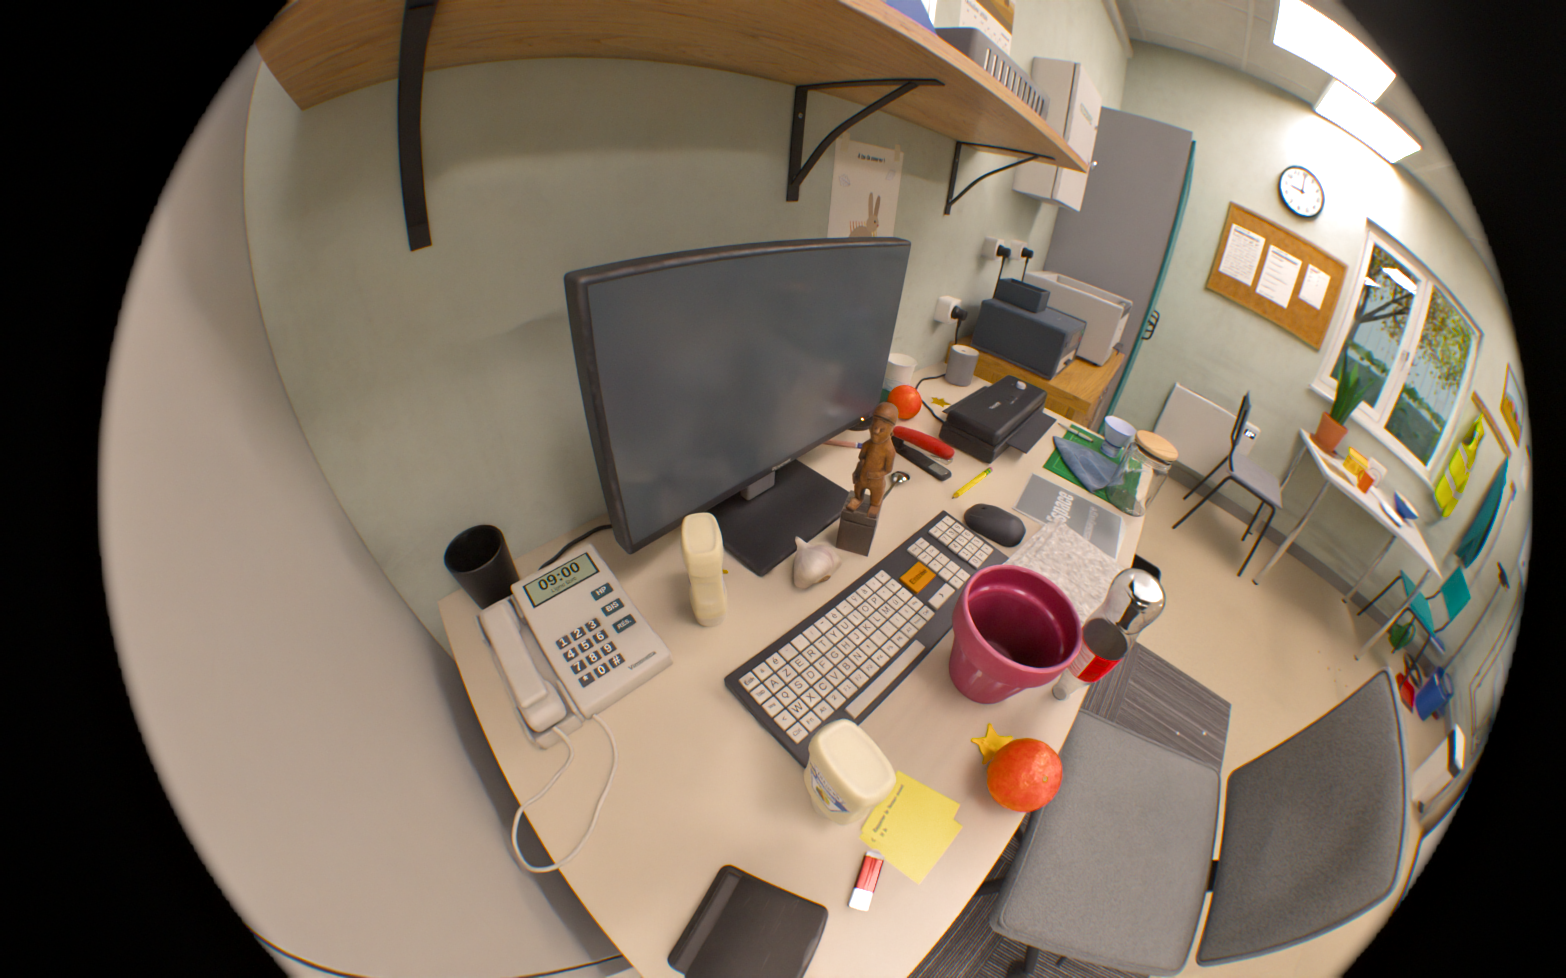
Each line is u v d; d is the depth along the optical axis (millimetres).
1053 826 541
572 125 342
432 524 442
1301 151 940
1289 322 1455
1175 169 1068
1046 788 324
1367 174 645
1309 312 1336
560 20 190
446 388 393
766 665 463
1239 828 418
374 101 170
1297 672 1181
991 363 1220
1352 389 1168
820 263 483
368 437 336
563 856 288
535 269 409
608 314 322
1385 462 1176
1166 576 1660
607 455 395
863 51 318
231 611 91
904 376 1020
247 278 144
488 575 451
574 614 462
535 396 488
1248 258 1497
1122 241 1365
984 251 1162
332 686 172
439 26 123
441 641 507
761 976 197
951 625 541
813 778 326
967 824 353
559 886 317
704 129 454
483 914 161
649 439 425
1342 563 1537
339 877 70
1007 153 818
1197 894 381
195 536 72
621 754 383
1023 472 858
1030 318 1097
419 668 369
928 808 367
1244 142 1184
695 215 522
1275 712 1053
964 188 940
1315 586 1615
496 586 468
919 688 480
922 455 854
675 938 249
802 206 642
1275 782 405
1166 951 314
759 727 429
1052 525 681
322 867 63
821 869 317
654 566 589
